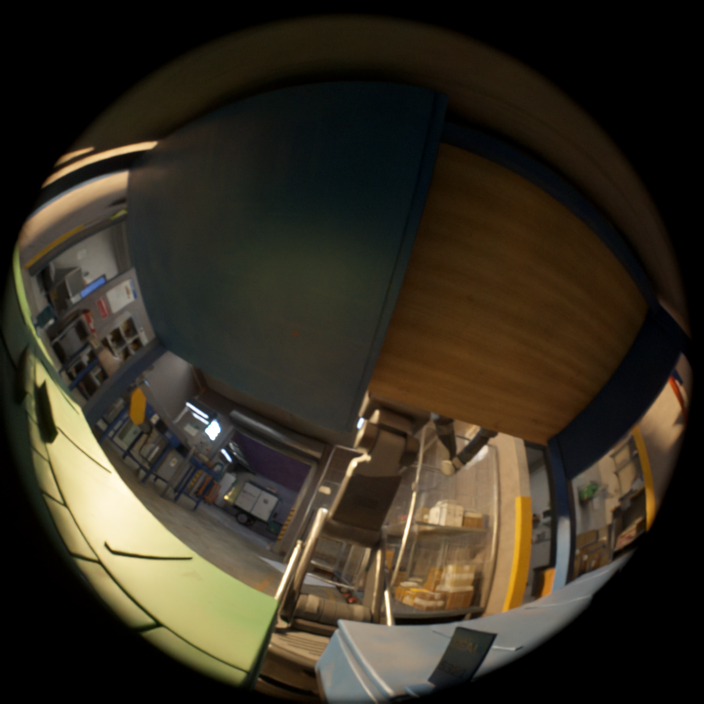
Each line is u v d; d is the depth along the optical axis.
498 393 0.380
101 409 0.252
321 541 2.683
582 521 0.868
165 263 0.248
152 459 1.697
